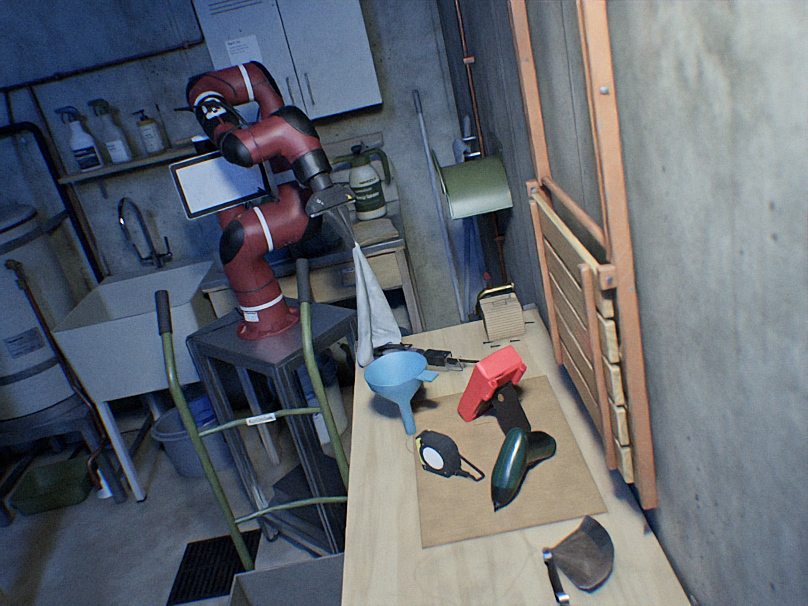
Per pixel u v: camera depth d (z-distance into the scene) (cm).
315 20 250.9
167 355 159.3
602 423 91.2
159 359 261.9
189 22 274.2
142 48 277.5
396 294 325.1
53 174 291.2
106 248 311.1
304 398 253.1
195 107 169.2
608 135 70.3
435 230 312.9
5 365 268.9
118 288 299.7
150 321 254.3
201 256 305.3
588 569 95.1
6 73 279.6
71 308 288.5
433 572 101.6
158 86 283.6
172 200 303.2
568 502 107.9
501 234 214.5
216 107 164.5
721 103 51.1
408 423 132.9
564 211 116.0
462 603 95.3
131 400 343.5
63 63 278.8
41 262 274.6
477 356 157.2
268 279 202.5
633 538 99.1
